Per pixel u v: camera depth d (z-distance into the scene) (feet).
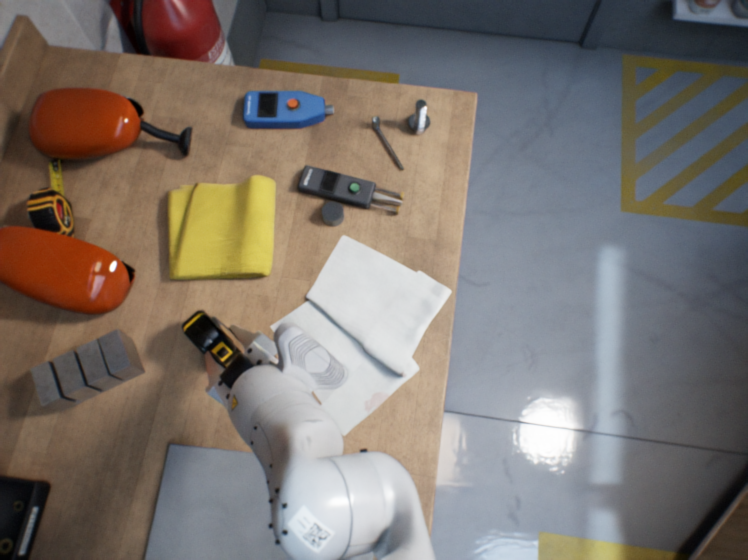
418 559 1.195
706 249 5.778
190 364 2.460
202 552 2.192
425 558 1.210
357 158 2.776
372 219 2.670
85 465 2.332
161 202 2.712
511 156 6.150
